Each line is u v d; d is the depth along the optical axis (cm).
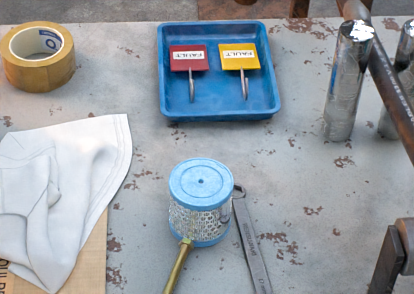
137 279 91.2
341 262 93.4
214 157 104.9
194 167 93.2
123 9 236.8
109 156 103.2
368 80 116.3
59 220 94.5
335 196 100.5
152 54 119.6
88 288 89.6
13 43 114.5
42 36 117.1
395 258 78.6
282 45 121.7
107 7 237.3
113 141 106.2
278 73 117.0
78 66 117.3
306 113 111.1
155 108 111.3
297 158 105.0
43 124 108.6
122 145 105.8
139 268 92.2
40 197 95.2
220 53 118.1
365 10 109.3
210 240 93.9
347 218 98.0
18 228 93.7
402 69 99.1
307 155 105.4
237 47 119.7
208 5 237.0
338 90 100.8
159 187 101.0
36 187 96.6
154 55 119.4
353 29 96.0
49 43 117.9
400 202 100.0
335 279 91.7
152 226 96.6
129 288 90.3
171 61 116.1
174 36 121.8
